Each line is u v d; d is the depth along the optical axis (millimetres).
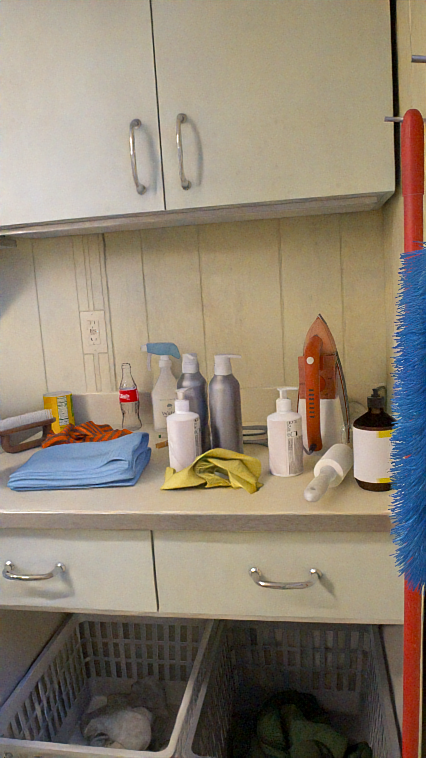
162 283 1529
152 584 1019
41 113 1190
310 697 1540
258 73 1106
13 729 1281
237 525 944
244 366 1528
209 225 1483
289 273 1469
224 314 1515
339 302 1460
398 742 1184
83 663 1651
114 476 1082
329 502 953
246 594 991
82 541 1028
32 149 1205
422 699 1054
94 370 1601
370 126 1088
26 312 1607
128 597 1031
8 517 1014
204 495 1023
